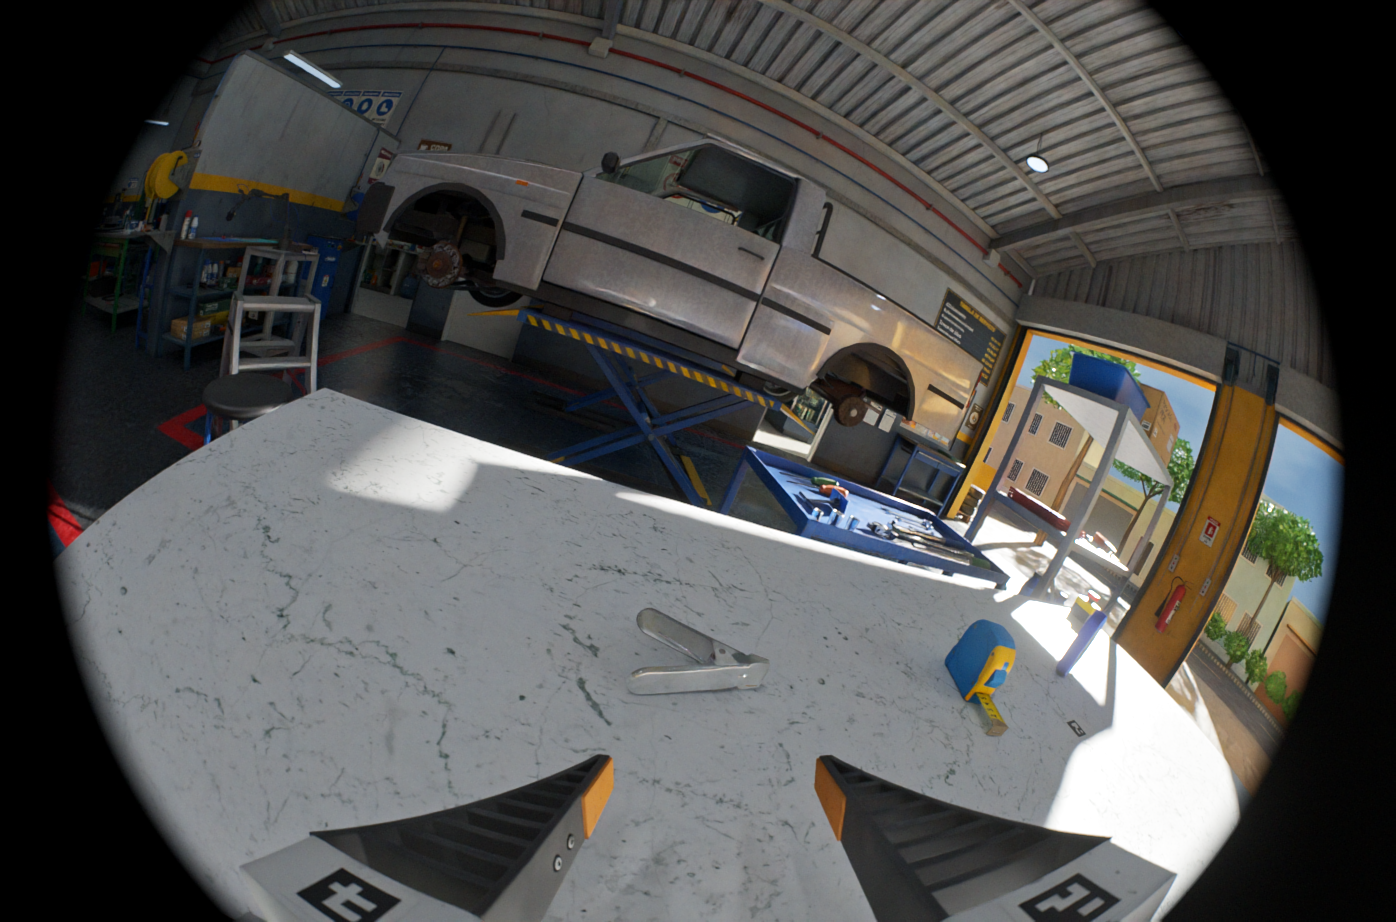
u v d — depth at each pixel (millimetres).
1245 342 1957
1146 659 2795
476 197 1907
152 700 66
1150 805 204
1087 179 3214
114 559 91
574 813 84
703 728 269
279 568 212
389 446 434
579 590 362
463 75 3494
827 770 108
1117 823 192
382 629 227
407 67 3180
